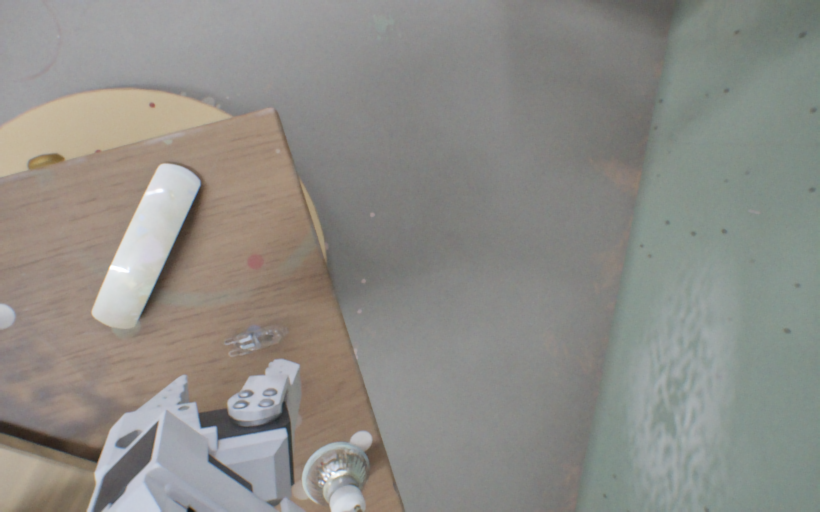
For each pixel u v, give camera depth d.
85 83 0.861
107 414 0.349
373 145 1.028
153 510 0.150
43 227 0.320
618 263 1.262
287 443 0.214
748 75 1.005
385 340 1.106
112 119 0.843
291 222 0.366
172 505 0.156
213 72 0.918
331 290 0.384
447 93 1.057
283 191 0.361
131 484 0.159
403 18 1.004
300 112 0.974
